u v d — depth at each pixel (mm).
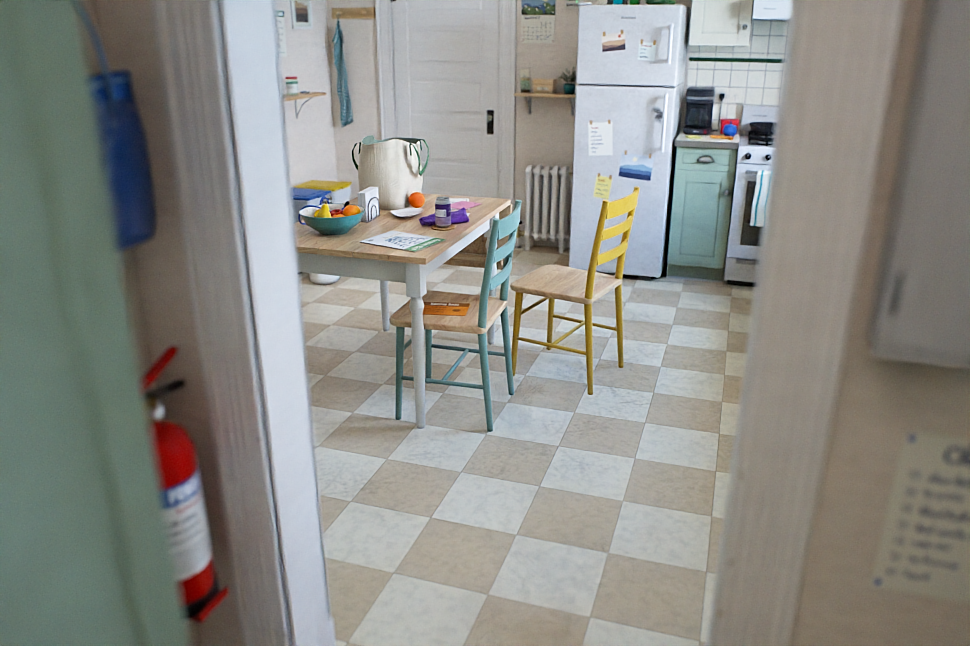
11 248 616
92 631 747
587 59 4619
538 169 5470
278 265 1446
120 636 786
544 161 5608
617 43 4533
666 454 2965
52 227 652
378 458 2941
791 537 1193
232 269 1359
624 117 4666
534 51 5363
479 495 2707
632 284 4938
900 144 976
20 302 630
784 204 1025
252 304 1388
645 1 5027
